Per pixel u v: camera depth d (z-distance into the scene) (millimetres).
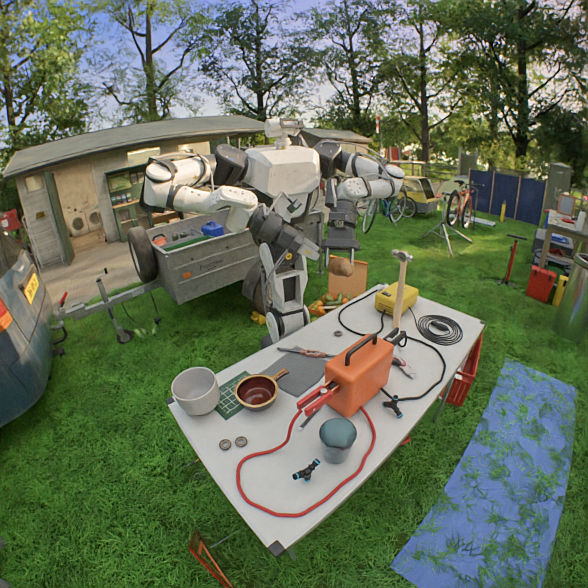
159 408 1642
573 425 1131
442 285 2885
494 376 1644
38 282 1863
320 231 2691
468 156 9225
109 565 732
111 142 5037
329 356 988
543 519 752
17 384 1113
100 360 2000
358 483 570
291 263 1186
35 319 1484
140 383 1827
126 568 751
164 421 1514
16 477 1010
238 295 2948
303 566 797
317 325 1182
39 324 1529
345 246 840
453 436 1308
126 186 5699
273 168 882
